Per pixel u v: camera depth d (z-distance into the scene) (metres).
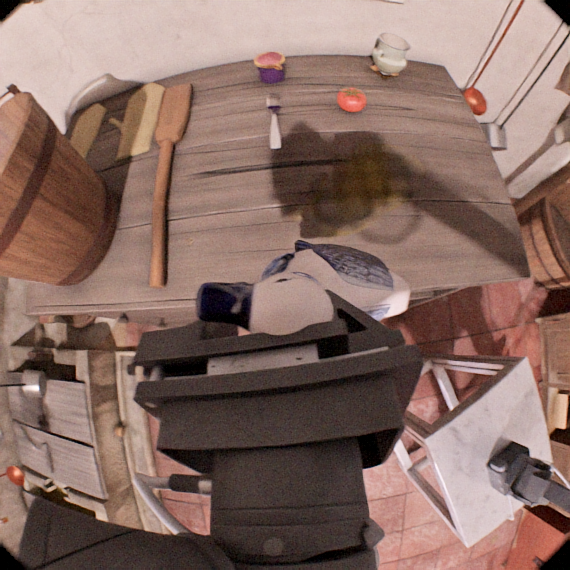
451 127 0.487
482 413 0.479
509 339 1.121
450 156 0.471
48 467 0.830
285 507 0.062
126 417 1.145
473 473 0.448
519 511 0.872
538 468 0.295
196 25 0.439
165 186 0.473
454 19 0.379
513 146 0.830
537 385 1.048
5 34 0.231
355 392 0.083
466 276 0.422
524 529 0.744
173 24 0.421
